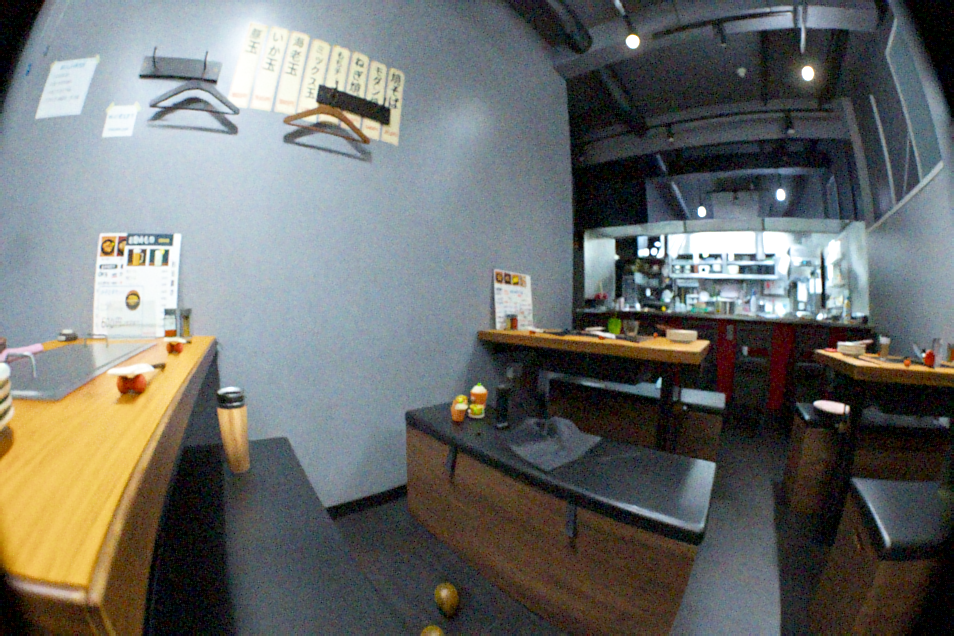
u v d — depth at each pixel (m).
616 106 2.773
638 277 5.279
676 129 2.825
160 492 0.142
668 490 0.654
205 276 0.854
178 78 0.651
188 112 0.717
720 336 2.614
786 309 3.570
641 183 3.198
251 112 0.903
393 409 1.446
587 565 0.697
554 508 0.785
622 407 1.724
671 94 2.542
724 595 0.671
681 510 0.565
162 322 0.711
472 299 1.770
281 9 0.890
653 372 2.872
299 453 1.130
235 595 0.303
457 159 1.648
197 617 0.233
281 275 1.067
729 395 2.520
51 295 0.358
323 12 1.029
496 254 1.892
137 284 0.638
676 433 1.279
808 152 1.634
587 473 0.798
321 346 1.197
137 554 0.078
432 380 1.600
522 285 2.049
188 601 0.248
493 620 0.795
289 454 0.806
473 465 1.025
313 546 0.469
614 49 1.954
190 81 0.666
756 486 1.229
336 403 1.248
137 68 0.501
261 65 0.890
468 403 1.484
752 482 1.281
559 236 2.392
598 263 4.168
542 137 2.213
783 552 0.704
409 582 0.939
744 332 2.136
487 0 1.751
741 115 2.199
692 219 2.773
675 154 2.845
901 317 0.675
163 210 0.709
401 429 1.479
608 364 1.578
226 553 0.375
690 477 0.695
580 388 1.935
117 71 0.432
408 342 1.493
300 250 1.114
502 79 1.881
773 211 2.058
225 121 0.834
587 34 1.956
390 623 0.346
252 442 0.826
